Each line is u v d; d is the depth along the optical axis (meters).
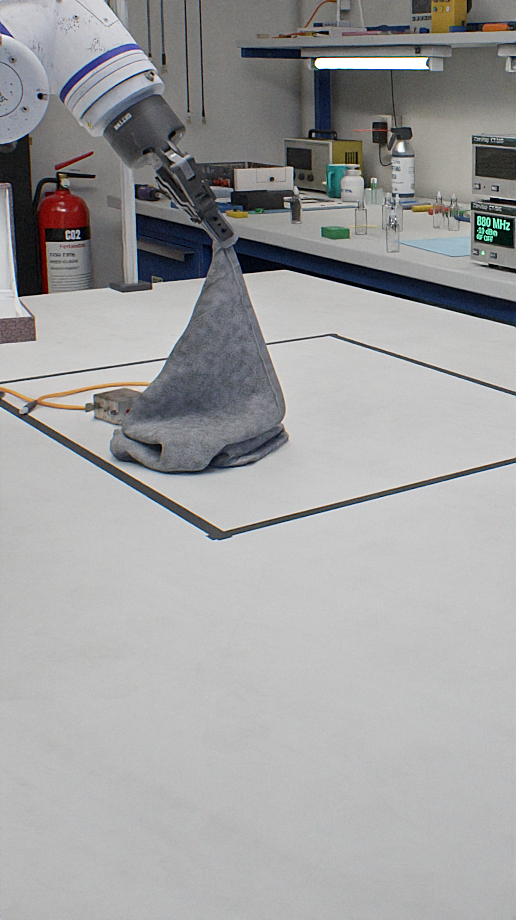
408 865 0.635
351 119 3.942
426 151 3.638
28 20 1.250
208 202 1.291
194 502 1.167
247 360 1.332
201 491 1.198
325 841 0.654
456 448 1.348
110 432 1.389
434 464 1.291
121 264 3.856
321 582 0.987
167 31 3.846
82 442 1.350
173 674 0.833
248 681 0.825
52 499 1.169
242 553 1.044
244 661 0.853
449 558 1.040
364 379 1.648
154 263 3.512
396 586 0.981
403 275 2.439
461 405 1.525
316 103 3.983
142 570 1.006
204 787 0.702
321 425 1.429
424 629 0.906
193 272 3.314
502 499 1.187
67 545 1.057
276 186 3.582
